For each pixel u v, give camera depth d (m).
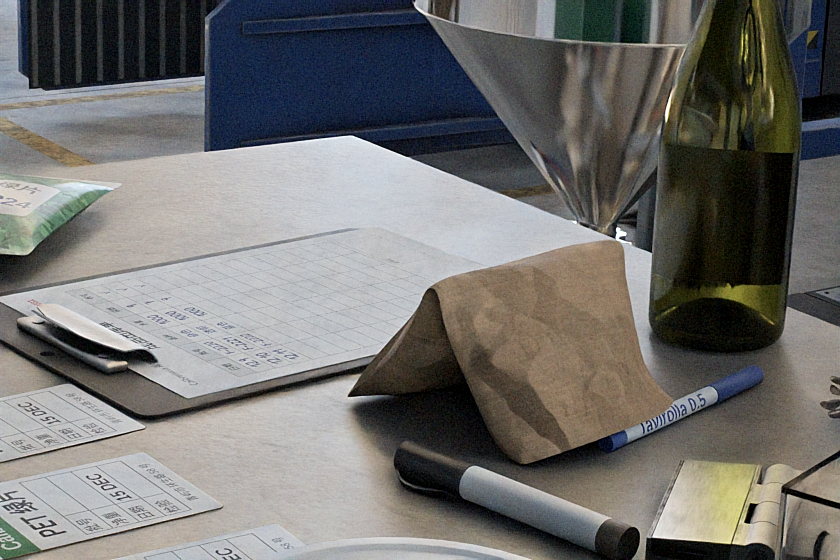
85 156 5.121
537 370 1.052
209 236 1.418
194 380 1.134
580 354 1.067
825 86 5.749
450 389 1.145
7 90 5.815
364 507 0.985
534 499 0.963
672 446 1.075
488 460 1.048
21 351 1.173
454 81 4.922
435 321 1.069
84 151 5.169
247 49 4.595
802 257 4.490
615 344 1.090
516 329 1.057
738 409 1.131
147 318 1.233
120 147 5.222
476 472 0.988
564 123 2.529
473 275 1.068
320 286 1.306
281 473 1.022
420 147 4.929
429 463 1.003
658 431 1.095
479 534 0.960
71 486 0.995
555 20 2.399
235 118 4.624
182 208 1.484
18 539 0.935
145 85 5.948
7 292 1.273
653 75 2.439
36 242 1.330
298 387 1.139
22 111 5.570
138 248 1.385
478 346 1.051
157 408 1.093
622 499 1.006
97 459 1.031
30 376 1.141
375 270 1.343
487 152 5.311
